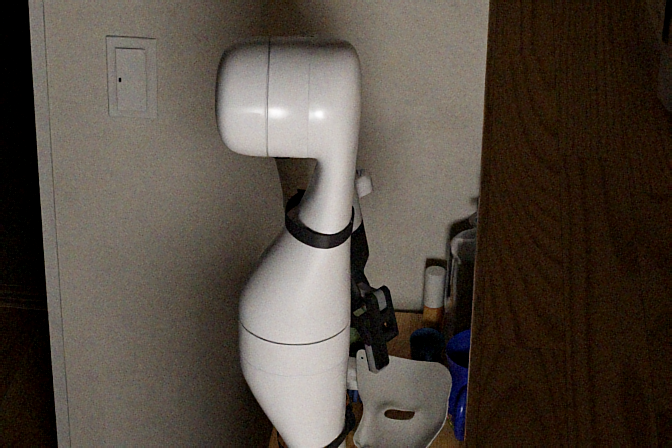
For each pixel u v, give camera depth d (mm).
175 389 2485
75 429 2541
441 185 2274
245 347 1336
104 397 2506
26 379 3662
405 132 2241
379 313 1633
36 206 4365
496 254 816
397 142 2249
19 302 3940
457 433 2009
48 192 2334
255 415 2492
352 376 2132
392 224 2311
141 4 2190
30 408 3565
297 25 2182
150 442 2538
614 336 753
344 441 1407
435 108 2219
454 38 2168
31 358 3737
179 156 2294
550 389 714
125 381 2487
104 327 2444
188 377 2471
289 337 1305
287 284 1290
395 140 2248
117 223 2356
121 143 2293
